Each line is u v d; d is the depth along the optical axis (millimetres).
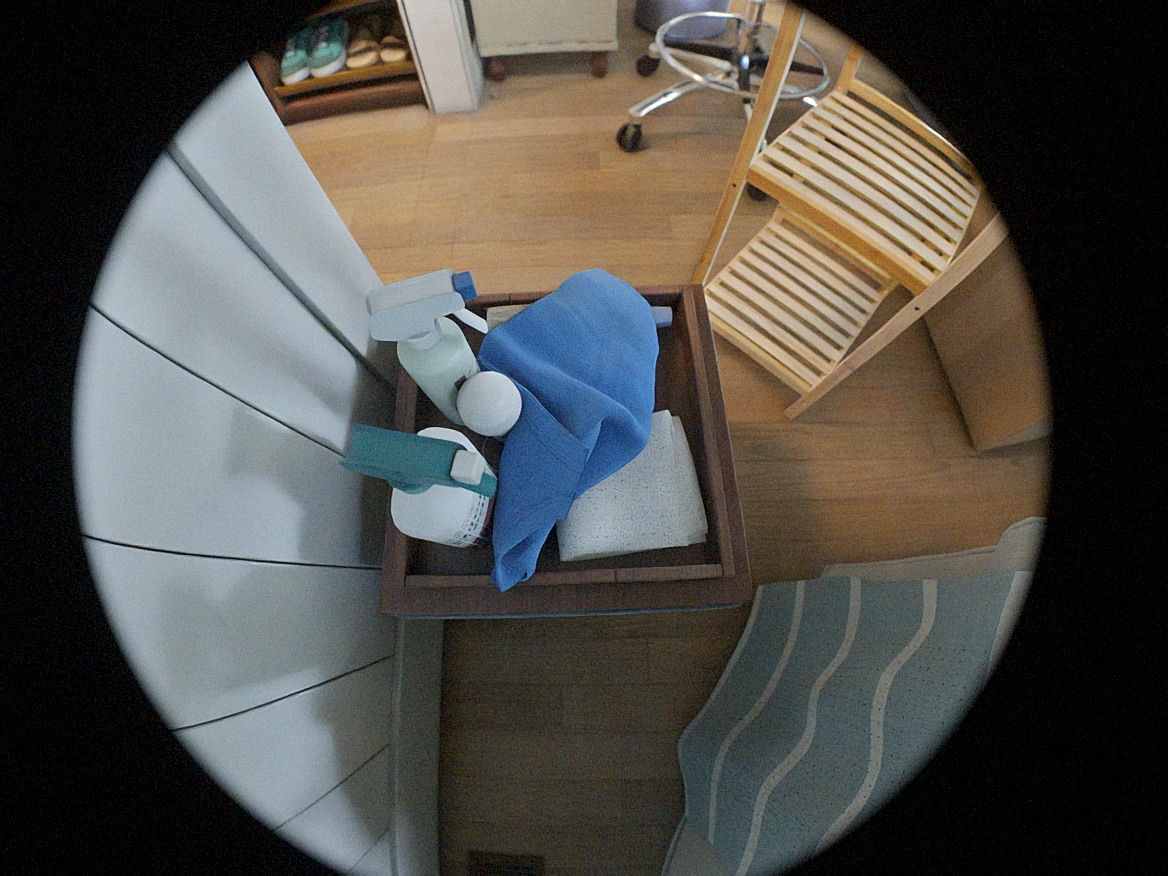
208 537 273
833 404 892
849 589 532
